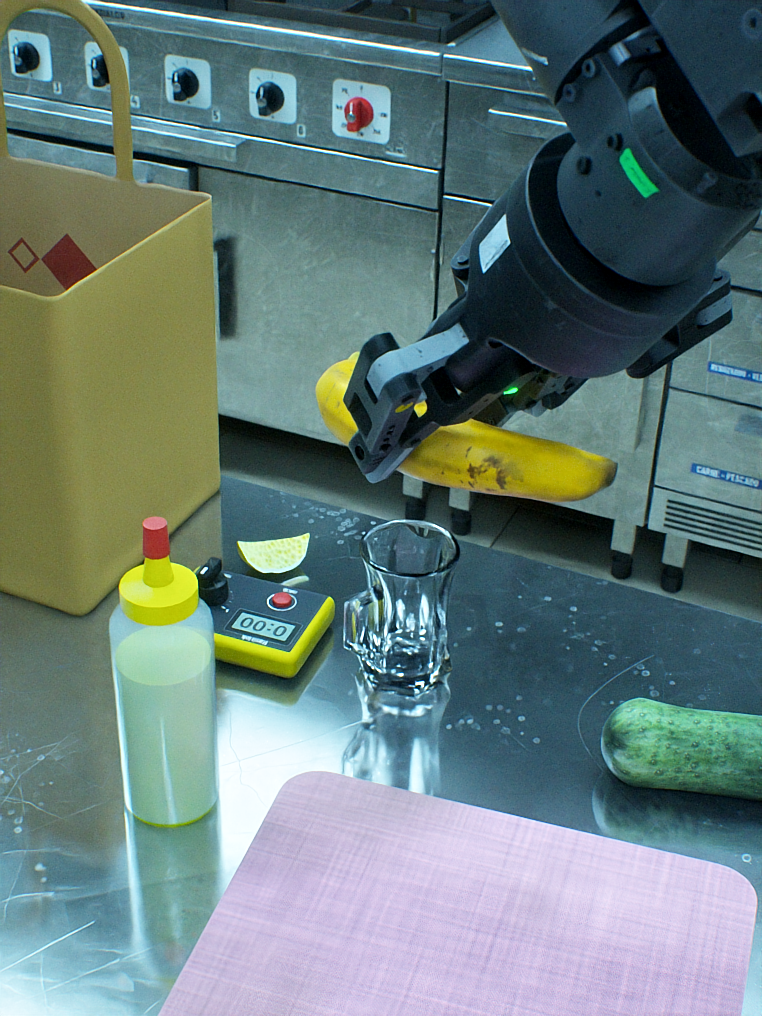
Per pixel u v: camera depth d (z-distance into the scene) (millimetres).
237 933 833
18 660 1037
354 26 2349
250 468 2956
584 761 967
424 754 969
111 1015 789
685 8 414
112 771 947
